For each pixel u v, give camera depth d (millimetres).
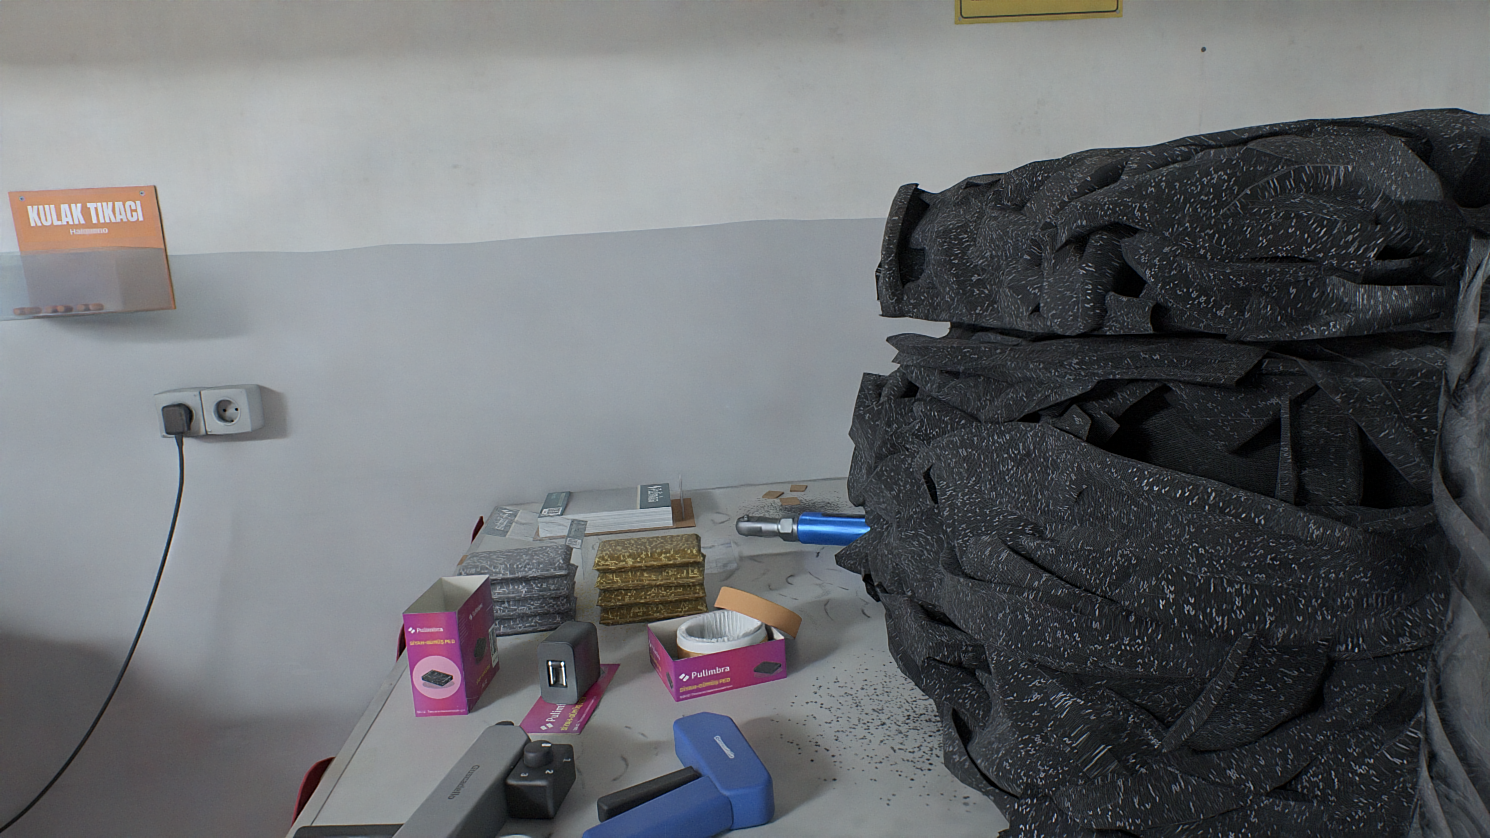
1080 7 1625
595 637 897
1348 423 589
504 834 673
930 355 749
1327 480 578
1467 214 551
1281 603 537
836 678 886
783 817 672
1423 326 563
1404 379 577
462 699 856
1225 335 809
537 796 676
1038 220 698
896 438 861
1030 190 723
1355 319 552
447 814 632
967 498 705
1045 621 596
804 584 1143
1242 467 626
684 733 737
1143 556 581
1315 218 549
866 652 939
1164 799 549
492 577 1015
